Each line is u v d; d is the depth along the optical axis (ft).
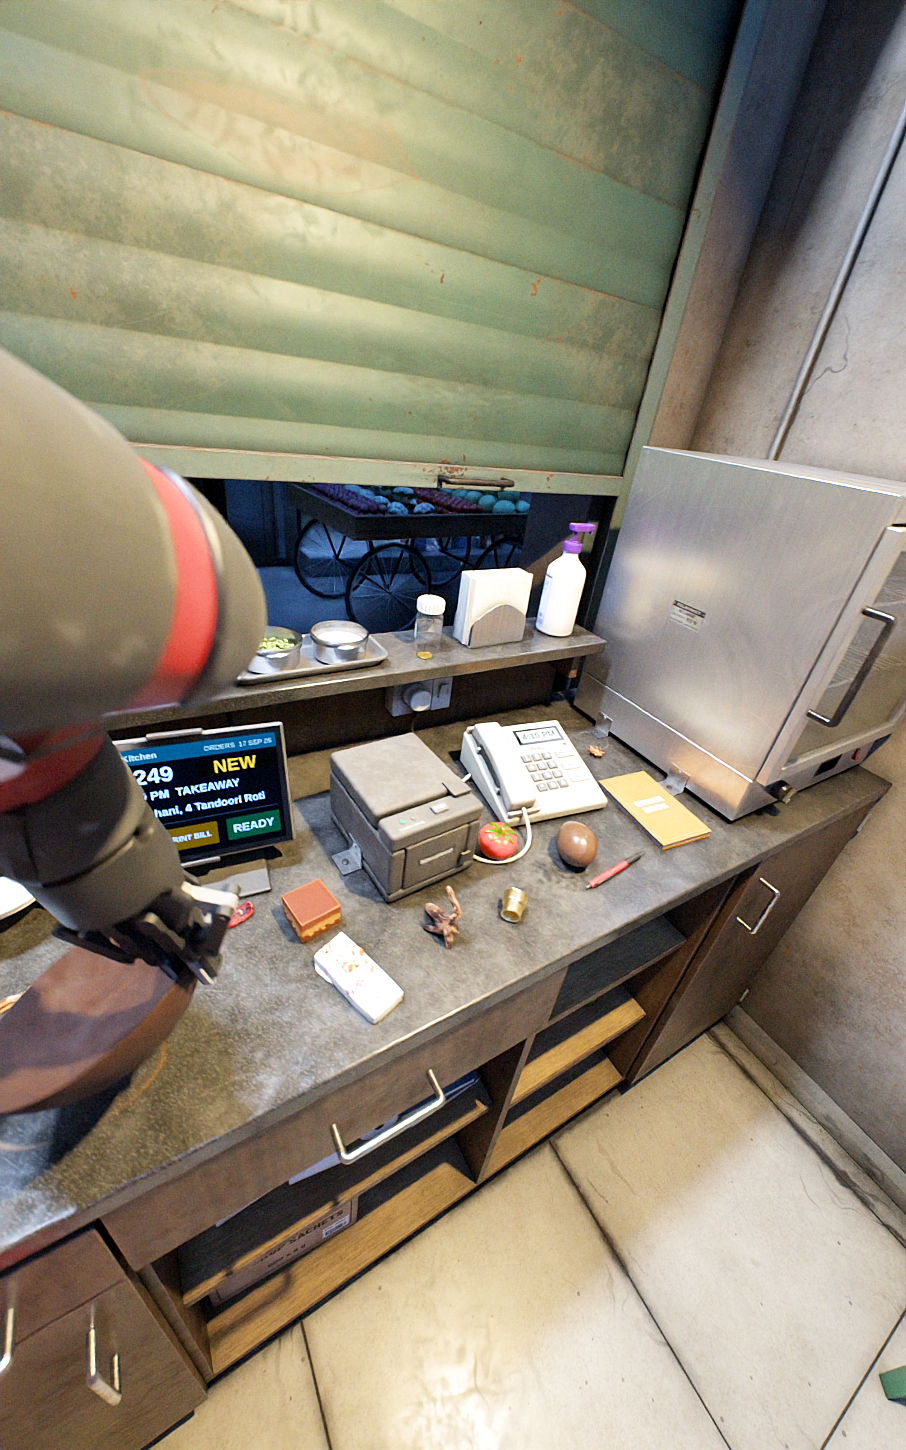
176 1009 1.298
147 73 1.939
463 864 2.453
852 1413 3.211
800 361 3.687
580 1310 3.436
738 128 3.350
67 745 0.785
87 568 0.348
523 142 2.638
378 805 2.197
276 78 2.096
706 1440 3.057
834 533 2.320
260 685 2.421
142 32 1.878
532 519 4.879
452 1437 2.956
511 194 2.713
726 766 2.967
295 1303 3.091
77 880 0.963
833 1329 3.507
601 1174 4.066
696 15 2.793
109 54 1.874
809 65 3.359
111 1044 1.404
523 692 3.864
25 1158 1.435
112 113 1.934
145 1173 1.441
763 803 3.123
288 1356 3.127
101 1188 1.403
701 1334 3.413
